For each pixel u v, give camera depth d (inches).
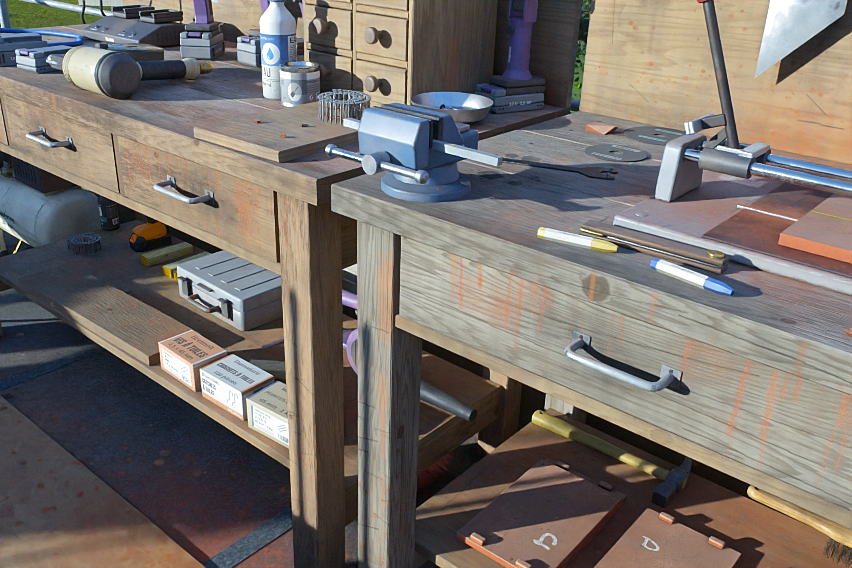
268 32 59.49
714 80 54.22
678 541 53.97
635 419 35.99
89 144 61.34
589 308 35.67
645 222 37.68
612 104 59.64
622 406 36.10
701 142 41.05
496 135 56.21
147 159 56.45
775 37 49.56
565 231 38.20
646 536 54.31
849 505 30.56
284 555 64.16
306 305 49.18
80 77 60.27
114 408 81.84
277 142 48.16
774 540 55.09
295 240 47.94
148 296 85.83
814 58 49.81
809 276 33.32
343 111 55.99
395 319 44.49
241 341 77.68
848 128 49.75
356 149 49.92
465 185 42.44
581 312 36.01
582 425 66.75
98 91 59.91
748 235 36.22
